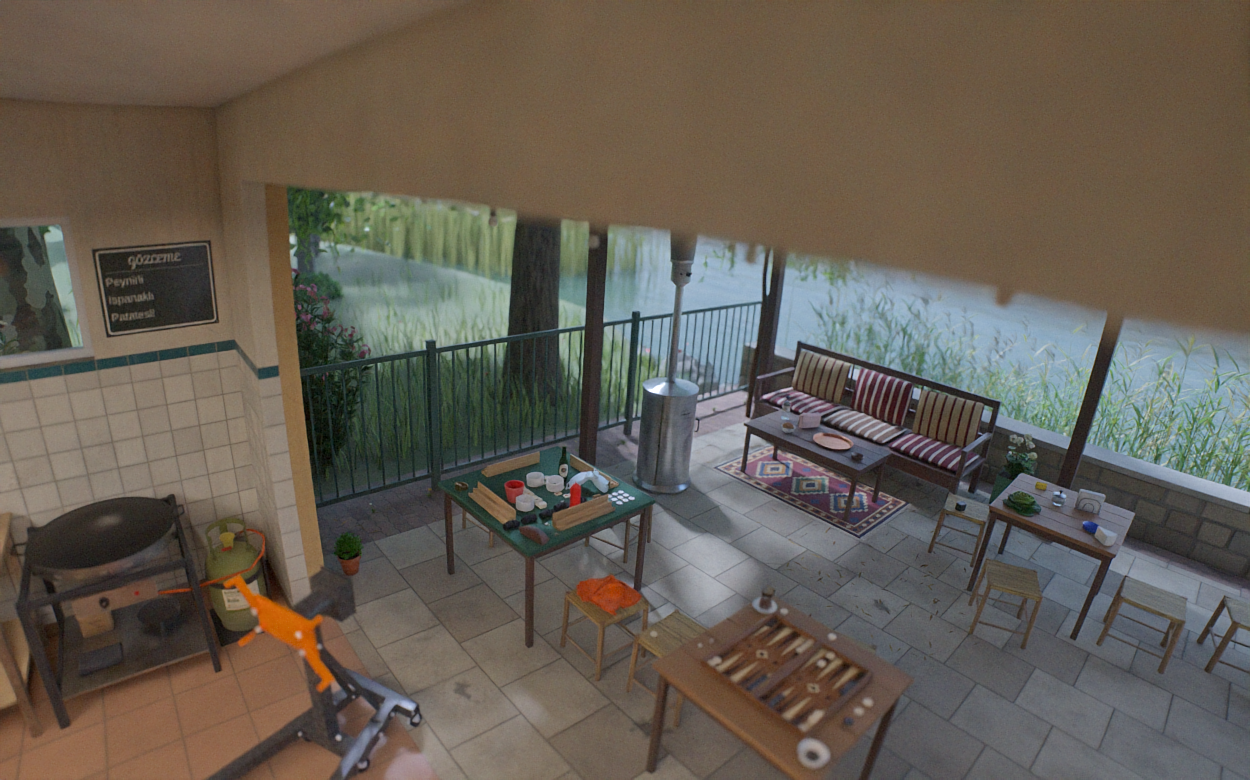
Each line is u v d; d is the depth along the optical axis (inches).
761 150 24.35
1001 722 112.59
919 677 124.96
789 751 79.23
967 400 202.12
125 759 95.51
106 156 104.18
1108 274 15.99
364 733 100.23
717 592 153.01
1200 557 166.49
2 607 112.33
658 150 28.54
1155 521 173.81
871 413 227.43
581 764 104.19
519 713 114.50
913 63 19.05
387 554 160.43
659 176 28.80
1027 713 114.55
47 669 95.76
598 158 31.74
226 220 117.13
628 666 128.02
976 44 17.45
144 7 38.90
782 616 106.52
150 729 101.55
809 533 180.10
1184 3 13.80
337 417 190.71
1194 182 14.20
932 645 134.43
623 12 28.48
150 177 109.86
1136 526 177.62
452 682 120.77
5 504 108.38
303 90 67.35
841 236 22.44
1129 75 14.77
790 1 21.92
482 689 119.64
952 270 19.51
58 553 99.03
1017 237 17.73
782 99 23.13
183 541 112.24
